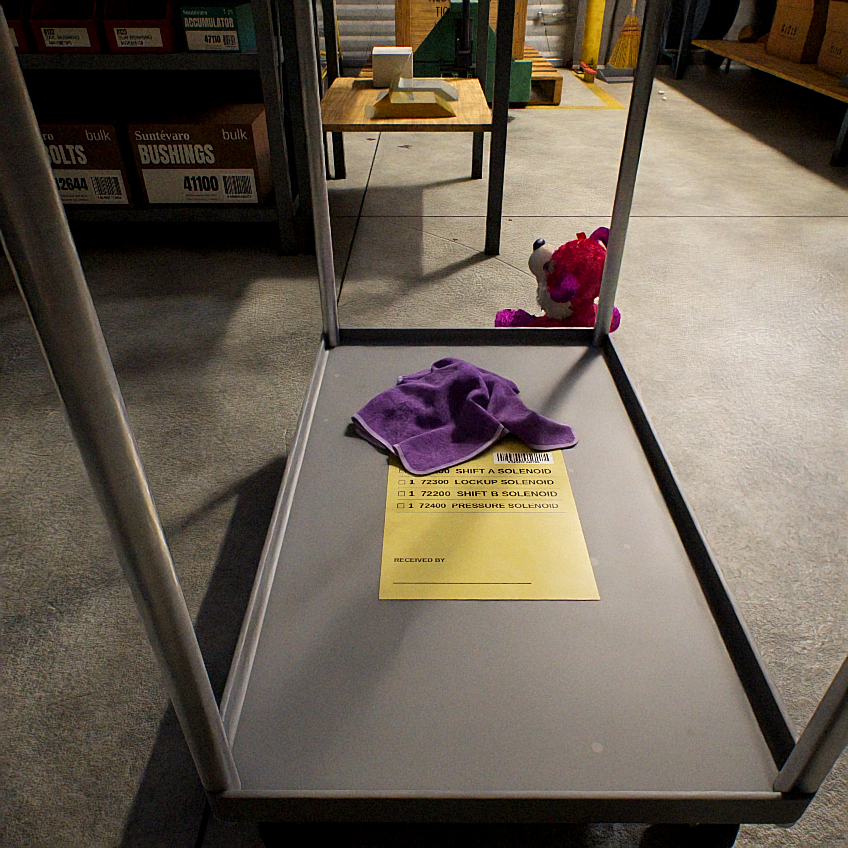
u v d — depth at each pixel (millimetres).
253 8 1483
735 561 912
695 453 1105
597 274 1232
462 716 565
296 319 1499
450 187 2311
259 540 944
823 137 2901
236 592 868
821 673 772
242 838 630
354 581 685
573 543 727
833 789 666
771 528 963
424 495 791
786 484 1041
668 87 3911
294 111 1607
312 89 869
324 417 922
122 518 338
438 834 633
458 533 740
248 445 1123
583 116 3258
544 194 2246
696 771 528
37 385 1276
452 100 1895
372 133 2968
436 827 638
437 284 1653
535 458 847
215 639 810
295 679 594
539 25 4405
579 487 803
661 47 4378
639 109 880
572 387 985
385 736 551
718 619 647
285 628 638
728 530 960
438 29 3205
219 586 876
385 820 509
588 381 998
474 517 760
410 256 1801
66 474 1062
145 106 1815
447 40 3231
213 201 1745
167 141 1660
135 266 1746
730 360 1351
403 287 1639
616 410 936
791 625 826
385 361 1046
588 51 4262
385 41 4460
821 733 457
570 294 1198
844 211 2101
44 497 1018
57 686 759
